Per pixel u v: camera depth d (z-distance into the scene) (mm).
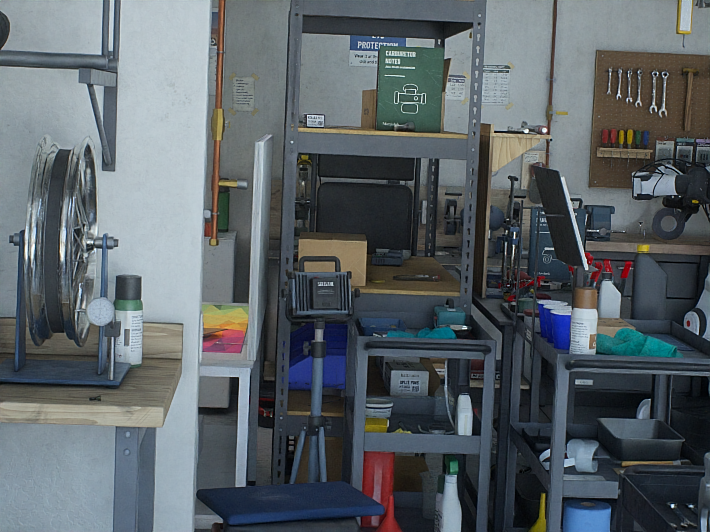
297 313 4377
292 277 4378
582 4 7886
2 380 3156
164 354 3575
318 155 6186
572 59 7910
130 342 3421
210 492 4038
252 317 4679
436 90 5112
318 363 4425
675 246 7401
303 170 7625
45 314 3129
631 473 2831
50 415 2991
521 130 5307
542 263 6024
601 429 4593
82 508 3625
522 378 7716
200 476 5228
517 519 4956
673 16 7916
